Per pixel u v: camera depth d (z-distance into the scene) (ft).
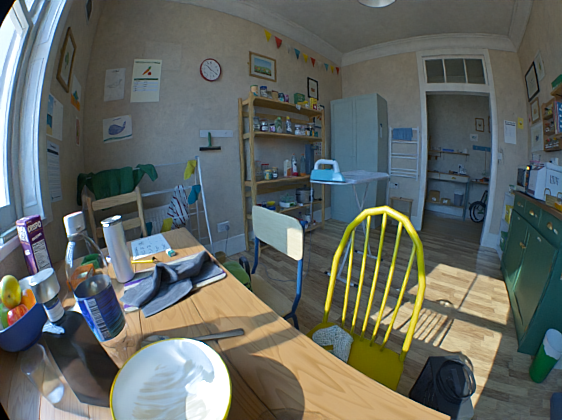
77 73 2.156
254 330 1.018
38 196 1.191
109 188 3.424
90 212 2.557
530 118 3.593
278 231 2.835
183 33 4.675
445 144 11.609
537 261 1.998
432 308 4.065
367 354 1.803
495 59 4.299
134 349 0.741
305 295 5.233
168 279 1.340
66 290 0.969
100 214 4.088
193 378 0.636
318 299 5.042
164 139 5.237
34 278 0.257
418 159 8.721
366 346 1.910
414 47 7.267
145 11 3.441
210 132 6.096
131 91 4.101
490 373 1.803
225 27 5.640
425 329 3.496
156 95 4.712
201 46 5.273
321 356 0.842
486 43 4.269
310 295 5.224
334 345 1.889
